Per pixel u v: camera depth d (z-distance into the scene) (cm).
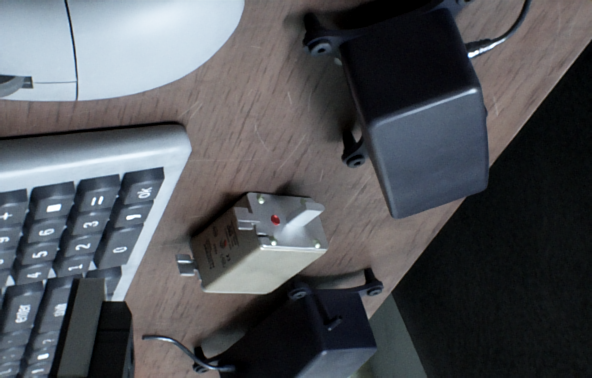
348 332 71.2
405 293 103.8
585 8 52.6
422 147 47.3
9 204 48.5
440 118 45.9
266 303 74.4
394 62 45.8
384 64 45.8
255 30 46.6
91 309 26.2
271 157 56.7
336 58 50.3
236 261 59.2
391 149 46.8
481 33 51.9
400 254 73.5
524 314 89.9
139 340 73.8
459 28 51.0
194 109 50.7
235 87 50.0
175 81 48.2
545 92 59.0
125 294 66.6
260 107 52.1
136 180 50.7
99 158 49.1
